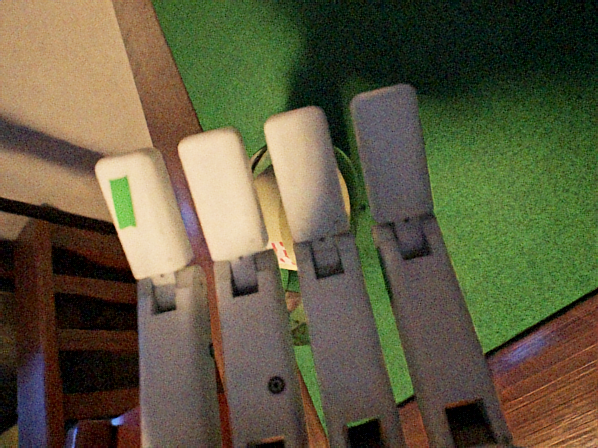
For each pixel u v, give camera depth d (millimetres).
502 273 176
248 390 87
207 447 86
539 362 160
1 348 853
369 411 82
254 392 87
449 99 209
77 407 757
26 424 704
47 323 765
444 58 216
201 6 391
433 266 91
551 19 186
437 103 213
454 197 197
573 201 165
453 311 87
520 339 166
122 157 91
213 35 366
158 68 418
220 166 91
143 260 97
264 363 89
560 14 184
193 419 87
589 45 174
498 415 79
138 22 476
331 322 90
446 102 210
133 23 484
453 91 209
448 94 210
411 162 90
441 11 224
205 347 97
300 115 88
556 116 176
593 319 153
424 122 216
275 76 300
